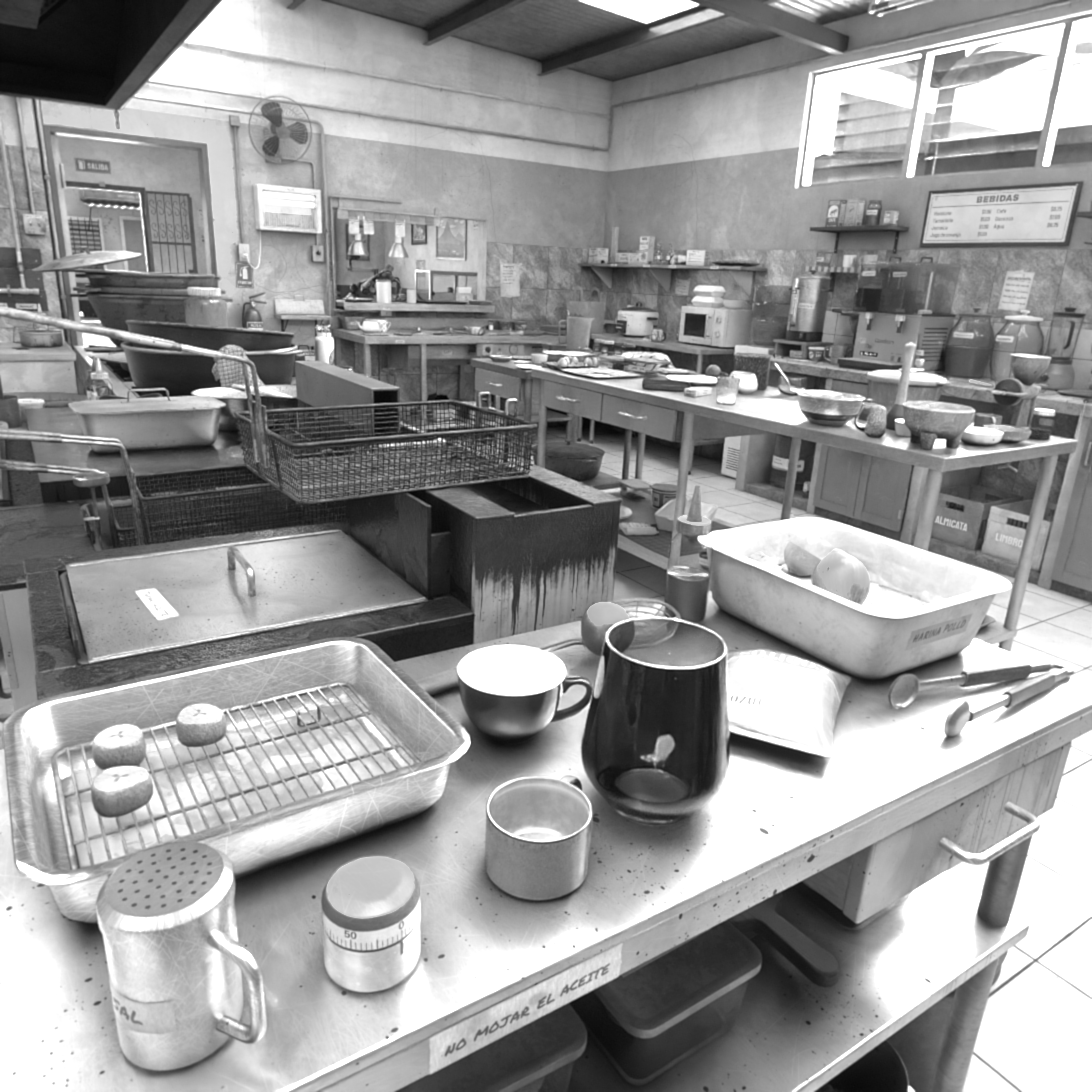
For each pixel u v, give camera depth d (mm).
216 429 1989
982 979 1078
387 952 504
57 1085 446
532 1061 733
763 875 650
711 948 870
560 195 6990
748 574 1053
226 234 5684
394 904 504
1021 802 900
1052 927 1820
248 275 5835
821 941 1015
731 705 816
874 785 751
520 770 749
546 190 6906
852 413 2681
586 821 626
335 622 993
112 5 2936
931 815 788
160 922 426
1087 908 1882
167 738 757
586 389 3671
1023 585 2819
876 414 2509
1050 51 5568
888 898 789
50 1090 443
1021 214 4336
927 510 2374
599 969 568
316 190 5812
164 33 2233
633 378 3789
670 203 6571
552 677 819
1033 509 2750
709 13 5040
